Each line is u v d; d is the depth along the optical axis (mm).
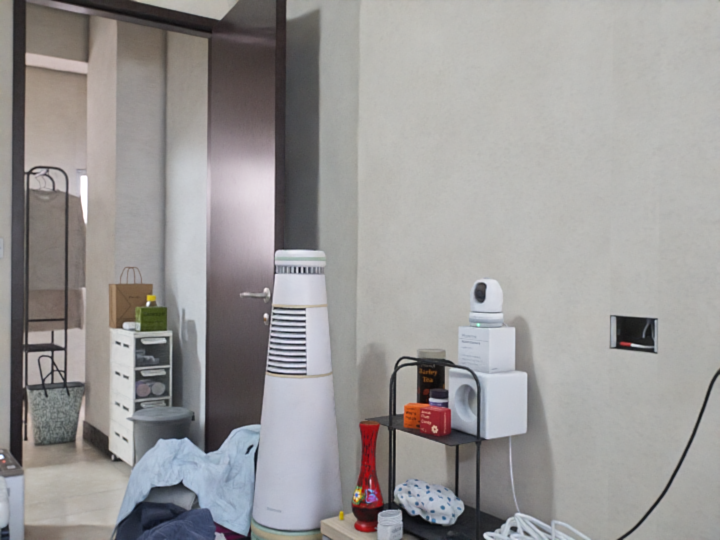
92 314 4291
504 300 1750
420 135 2013
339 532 1672
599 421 1525
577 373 1572
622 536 1397
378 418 1782
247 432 2301
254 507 1961
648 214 1434
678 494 1378
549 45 1641
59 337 5708
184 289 3840
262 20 2625
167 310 4046
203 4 3208
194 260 3730
